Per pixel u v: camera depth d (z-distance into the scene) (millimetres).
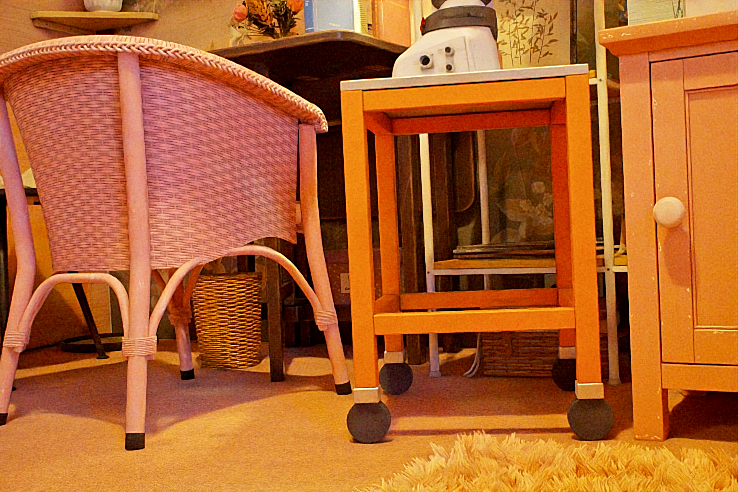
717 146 1303
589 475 1096
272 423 1614
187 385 2061
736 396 1654
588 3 2242
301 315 2361
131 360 1489
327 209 2608
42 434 1615
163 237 1580
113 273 3093
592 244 1366
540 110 1760
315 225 1814
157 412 1764
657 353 1352
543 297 1771
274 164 1746
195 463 1360
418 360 2189
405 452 1365
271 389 1957
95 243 1628
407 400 1764
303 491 1189
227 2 2797
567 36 1997
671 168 1330
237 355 2267
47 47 1518
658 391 1354
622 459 1142
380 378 1826
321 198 2616
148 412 1768
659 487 1027
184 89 1545
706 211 1314
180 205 1583
